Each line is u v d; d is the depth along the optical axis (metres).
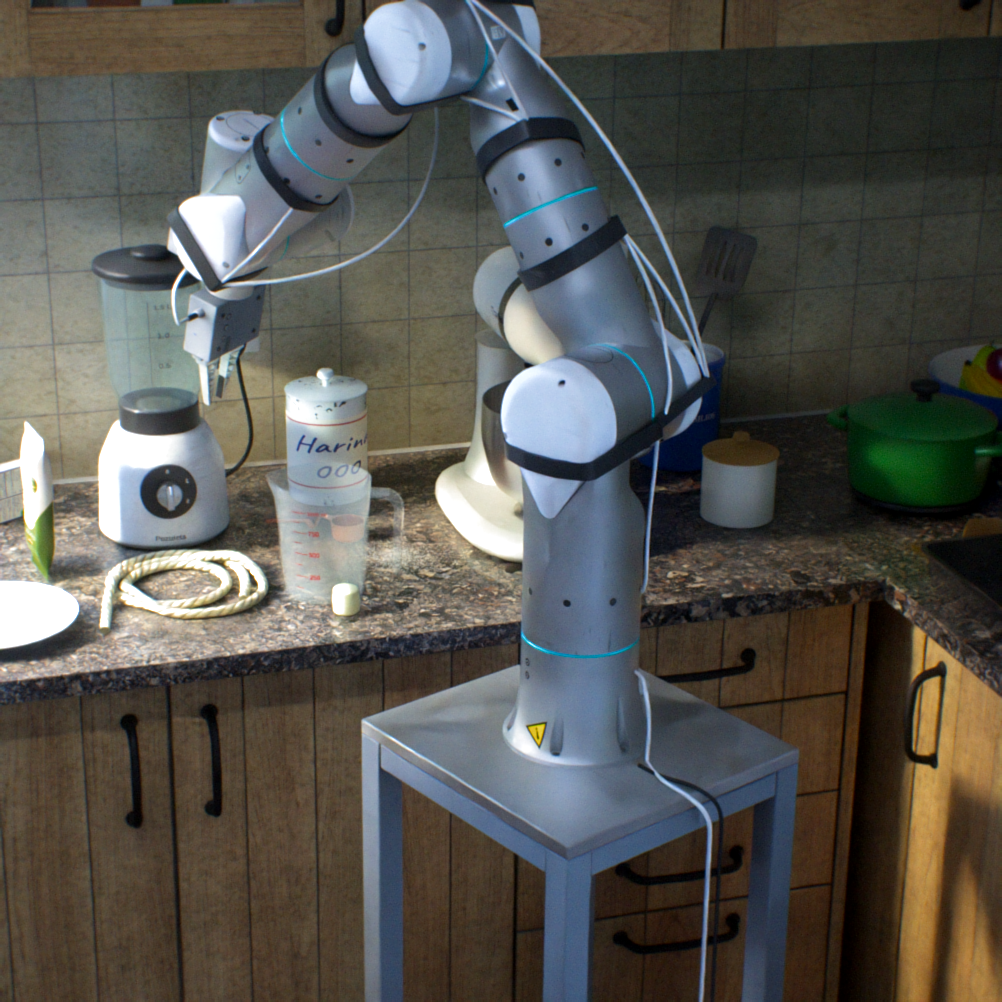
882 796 2.789
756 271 3.109
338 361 2.968
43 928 2.502
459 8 2.075
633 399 2.051
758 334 3.147
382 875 2.296
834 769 2.759
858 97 3.056
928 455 2.768
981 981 2.581
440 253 2.955
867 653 2.789
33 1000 2.533
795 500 2.879
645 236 3.037
